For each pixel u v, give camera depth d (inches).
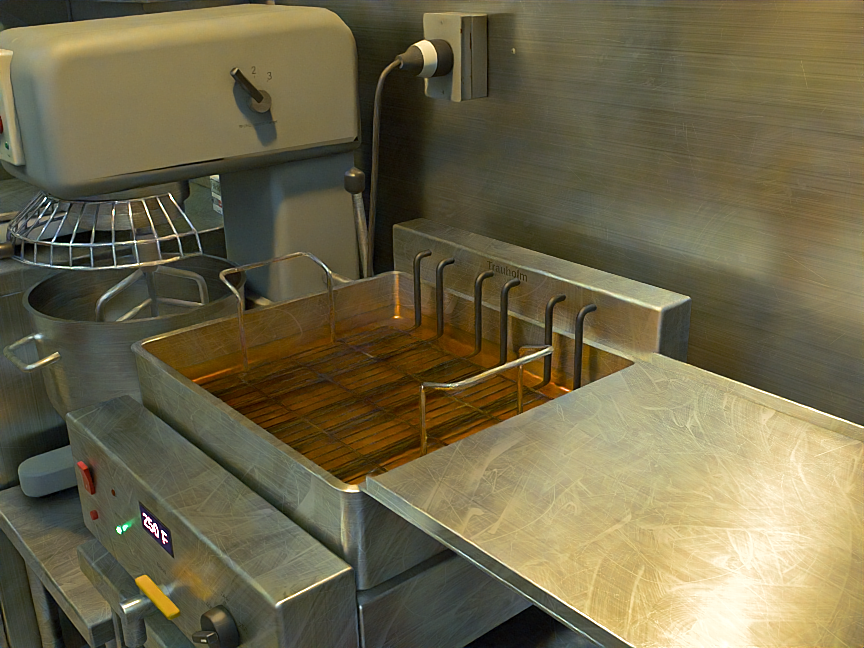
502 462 34.83
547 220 53.18
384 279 56.00
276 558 34.53
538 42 50.38
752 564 28.80
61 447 67.69
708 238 45.27
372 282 55.47
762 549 29.51
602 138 48.69
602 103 48.12
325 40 56.08
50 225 66.96
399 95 60.47
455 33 52.00
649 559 29.14
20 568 68.14
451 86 53.33
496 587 39.68
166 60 50.12
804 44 39.26
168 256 63.65
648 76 45.57
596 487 33.09
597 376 45.73
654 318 42.63
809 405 43.35
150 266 55.18
